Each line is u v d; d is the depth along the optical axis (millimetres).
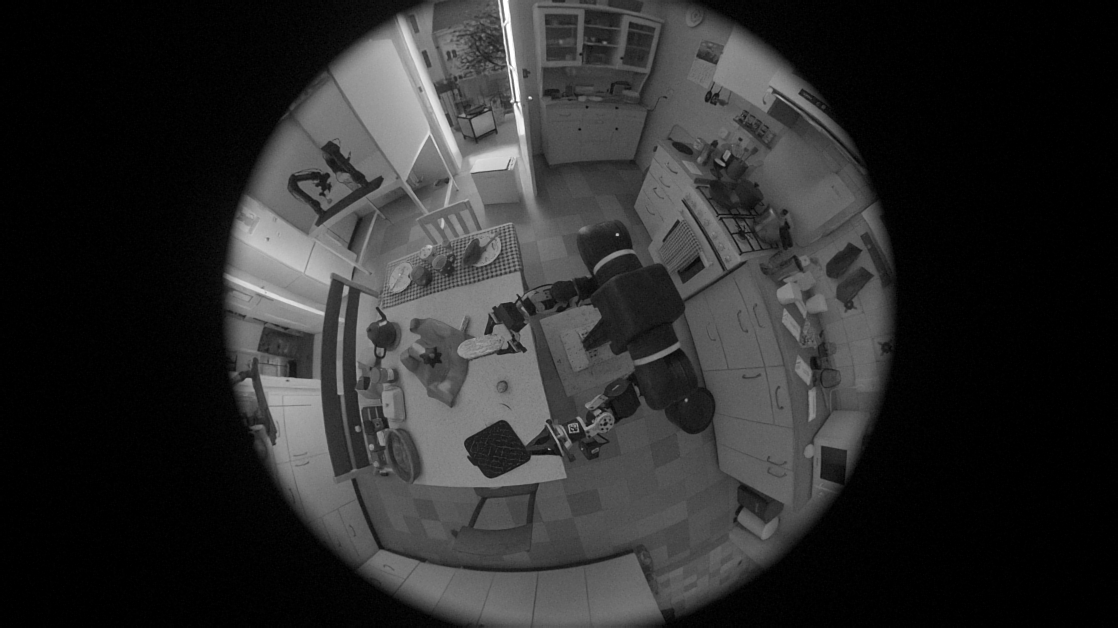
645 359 310
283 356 1208
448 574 616
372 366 806
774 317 643
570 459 328
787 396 563
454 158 2012
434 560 763
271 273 724
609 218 1889
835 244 444
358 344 1477
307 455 611
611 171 2162
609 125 1638
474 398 686
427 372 656
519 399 689
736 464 854
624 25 623
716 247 914
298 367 1327
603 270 365
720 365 1102
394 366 714
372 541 642
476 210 1952
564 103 1321
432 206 2020
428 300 814
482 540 461
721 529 843
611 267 352
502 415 668
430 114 1312
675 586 611
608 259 356
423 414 655
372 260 1801
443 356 732
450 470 582
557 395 1385
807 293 673
